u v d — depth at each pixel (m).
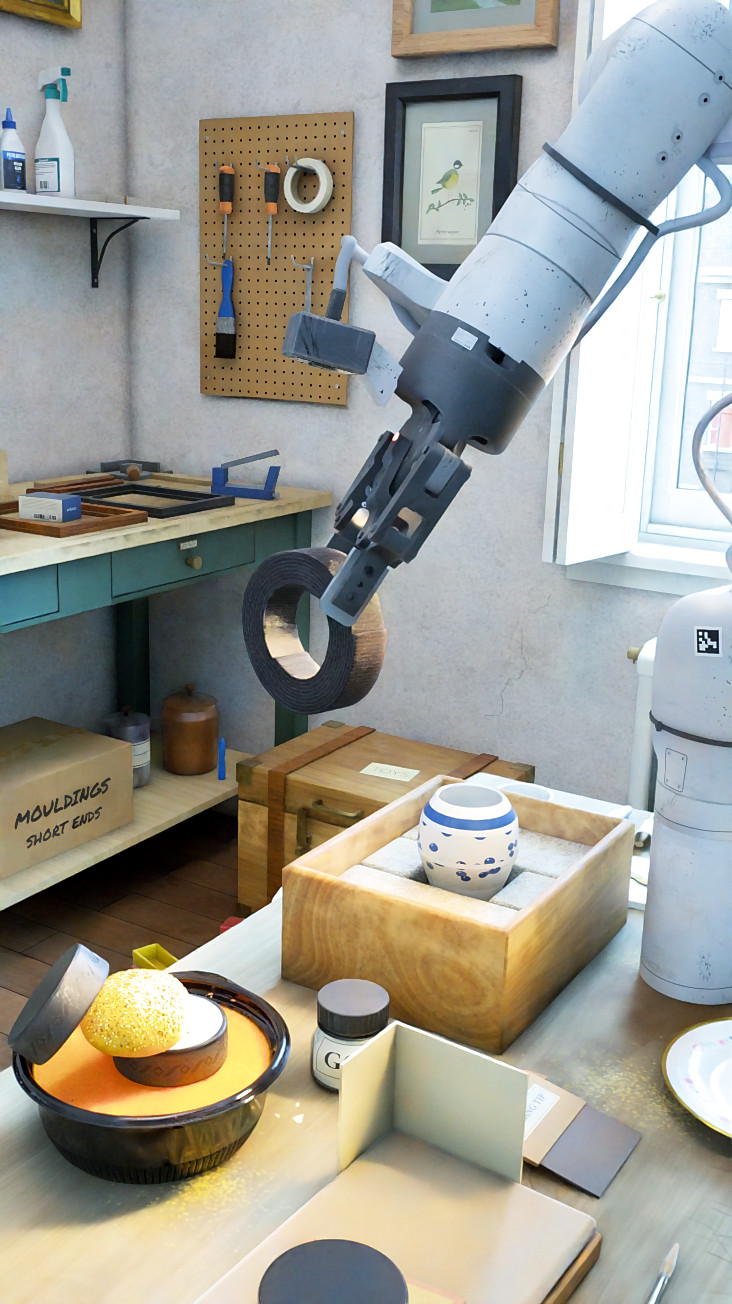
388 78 2.753
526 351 0.678
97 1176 0.813
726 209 0.671
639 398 2.560
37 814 2.592
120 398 3.275
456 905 1.039
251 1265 0.709
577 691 2.818
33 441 3.049
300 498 2.910
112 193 3.136
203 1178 0.820
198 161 3.050
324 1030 0.910
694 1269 0.755
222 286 3.036
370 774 2.708
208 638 3.339
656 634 2.695
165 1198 0.801
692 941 1.029
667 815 1.026
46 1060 0.813
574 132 0.667
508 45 2.560
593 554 2.547
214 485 2.904
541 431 2.736
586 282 0.683
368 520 0.685
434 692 3.012
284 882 1.037
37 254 2.966
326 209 2.872
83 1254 0.752
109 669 3.406
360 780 2.674
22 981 2.560
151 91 3.079
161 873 3.052
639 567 2.642
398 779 2.684
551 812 1.179
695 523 2.729
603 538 2.563
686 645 0.982
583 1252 0.743
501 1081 0.778
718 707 0.975
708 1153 0.859
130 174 3.163
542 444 2.741
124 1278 0.735
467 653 2.943
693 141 0.665
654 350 2.678
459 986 0.968
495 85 2.589
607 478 2.543
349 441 2.992
